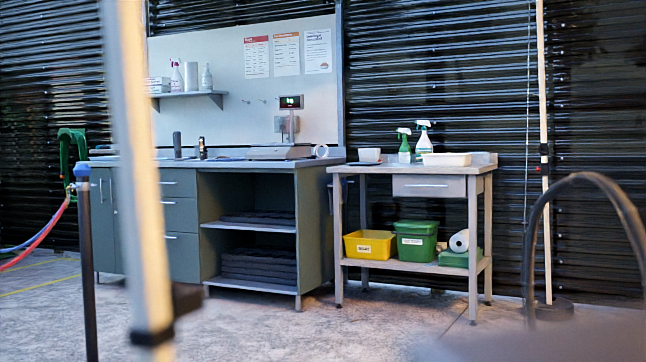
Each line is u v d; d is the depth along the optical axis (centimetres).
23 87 612.1
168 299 68.8
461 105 374.5
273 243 428.3
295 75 413.3
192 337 311.9
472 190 315.7
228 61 438.3
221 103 442.7
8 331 327.7
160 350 67.5
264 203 429.2
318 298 381.5
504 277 370.6
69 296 399.1
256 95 429.3
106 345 302.3
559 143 345.5
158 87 449.8
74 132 516.3
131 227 66.1
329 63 400.4
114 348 297.8
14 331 327.5
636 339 25.0
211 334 316.0
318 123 408.0
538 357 23.3
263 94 426.5
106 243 415.2
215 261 392.9
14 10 561.8
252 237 431.4
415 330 315.4
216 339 308.0
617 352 23.6
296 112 415.2
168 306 68.9
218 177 394.3
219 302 377.1
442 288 384.9
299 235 346.3
